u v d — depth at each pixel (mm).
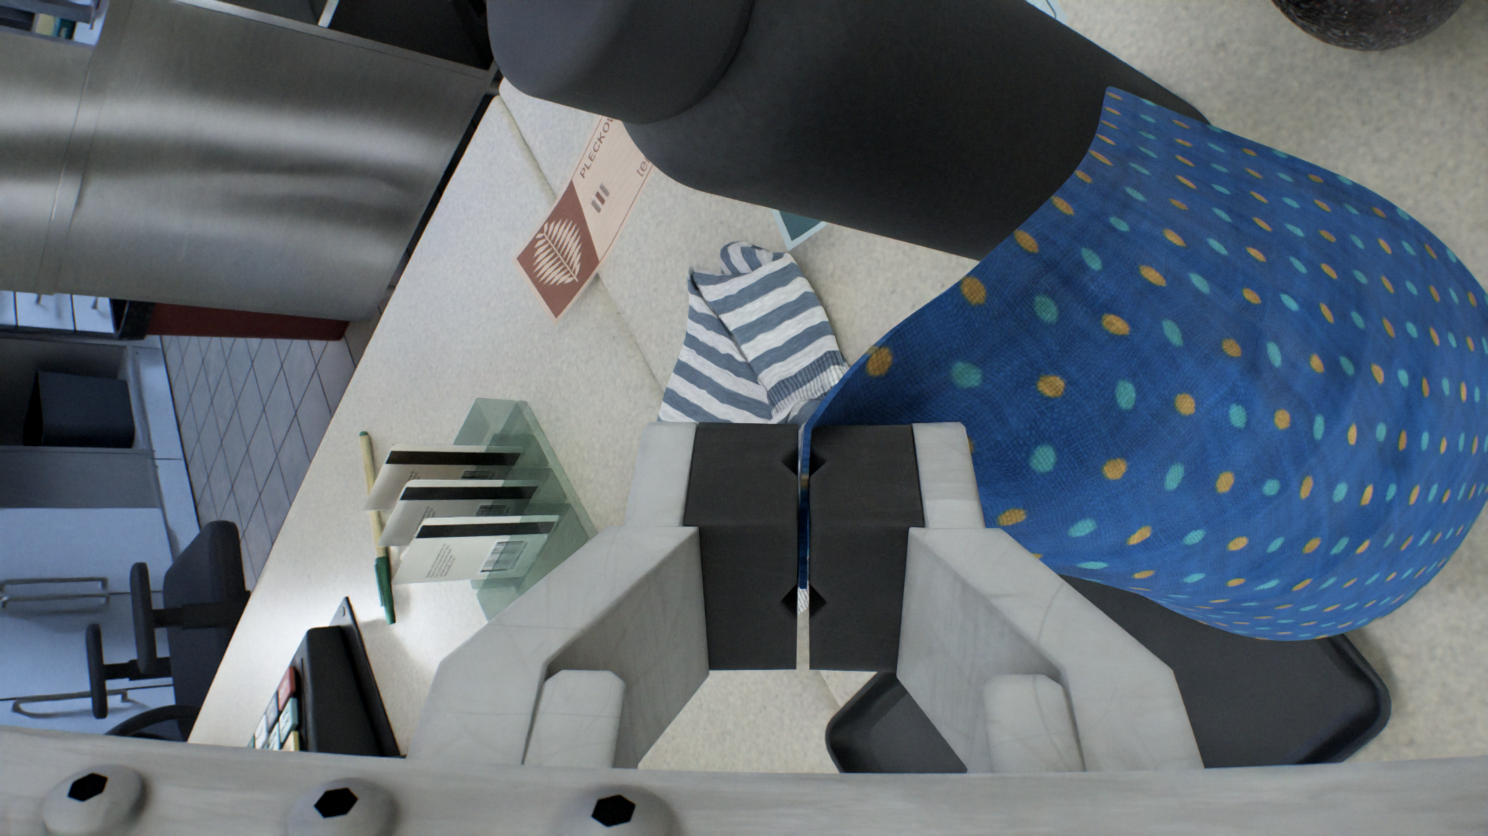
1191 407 134
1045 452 120
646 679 88
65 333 4071
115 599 3427
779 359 481
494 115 694
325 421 3071
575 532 609
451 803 56
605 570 83
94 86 1757
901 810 56
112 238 2010
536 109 658
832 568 91
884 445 97
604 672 74
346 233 2300
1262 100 343
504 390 669
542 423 637
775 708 492
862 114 222
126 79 1783
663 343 560
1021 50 252
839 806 56
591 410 602
